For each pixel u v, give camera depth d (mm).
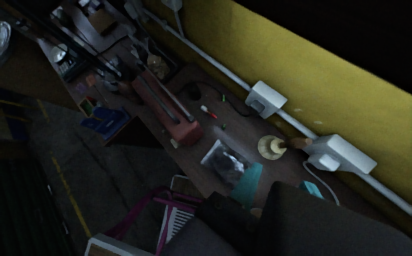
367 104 162
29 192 1453
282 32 176
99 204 1438
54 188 1588
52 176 1634
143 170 1441
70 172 1602
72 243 1389
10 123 1819
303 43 166
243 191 82
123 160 1513
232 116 408
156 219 1296
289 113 288
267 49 212
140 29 661
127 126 553
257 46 223
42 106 1961
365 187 276
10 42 890
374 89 146
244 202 71
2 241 1097
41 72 1065
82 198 1491
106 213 1400
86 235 1382
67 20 751
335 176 332
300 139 226
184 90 461
